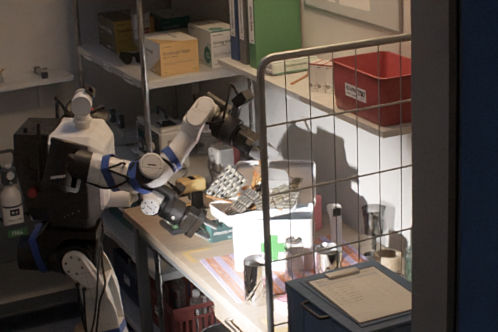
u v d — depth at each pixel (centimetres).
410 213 386.8
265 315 355.7
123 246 516.1
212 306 507.1
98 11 548.2
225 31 471.1
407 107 350.1
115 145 523.8
